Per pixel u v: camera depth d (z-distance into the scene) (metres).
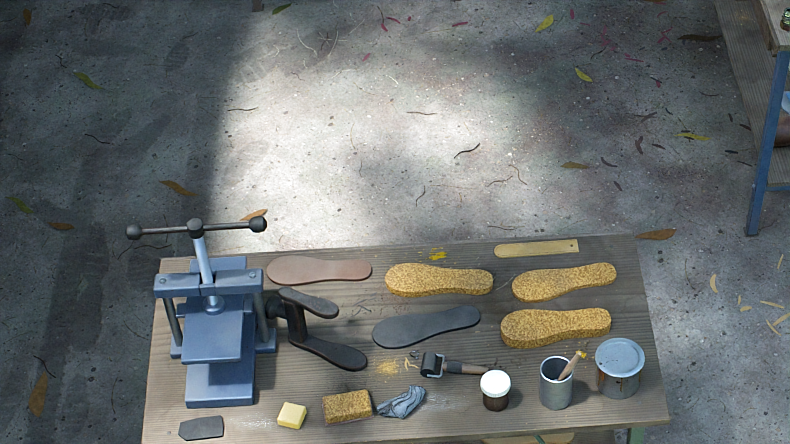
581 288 3.145
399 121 4.627
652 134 4.682
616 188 4.489
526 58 4.907
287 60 4.803
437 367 2.955
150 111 4.568
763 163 4.155
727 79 4.917
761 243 4.373
